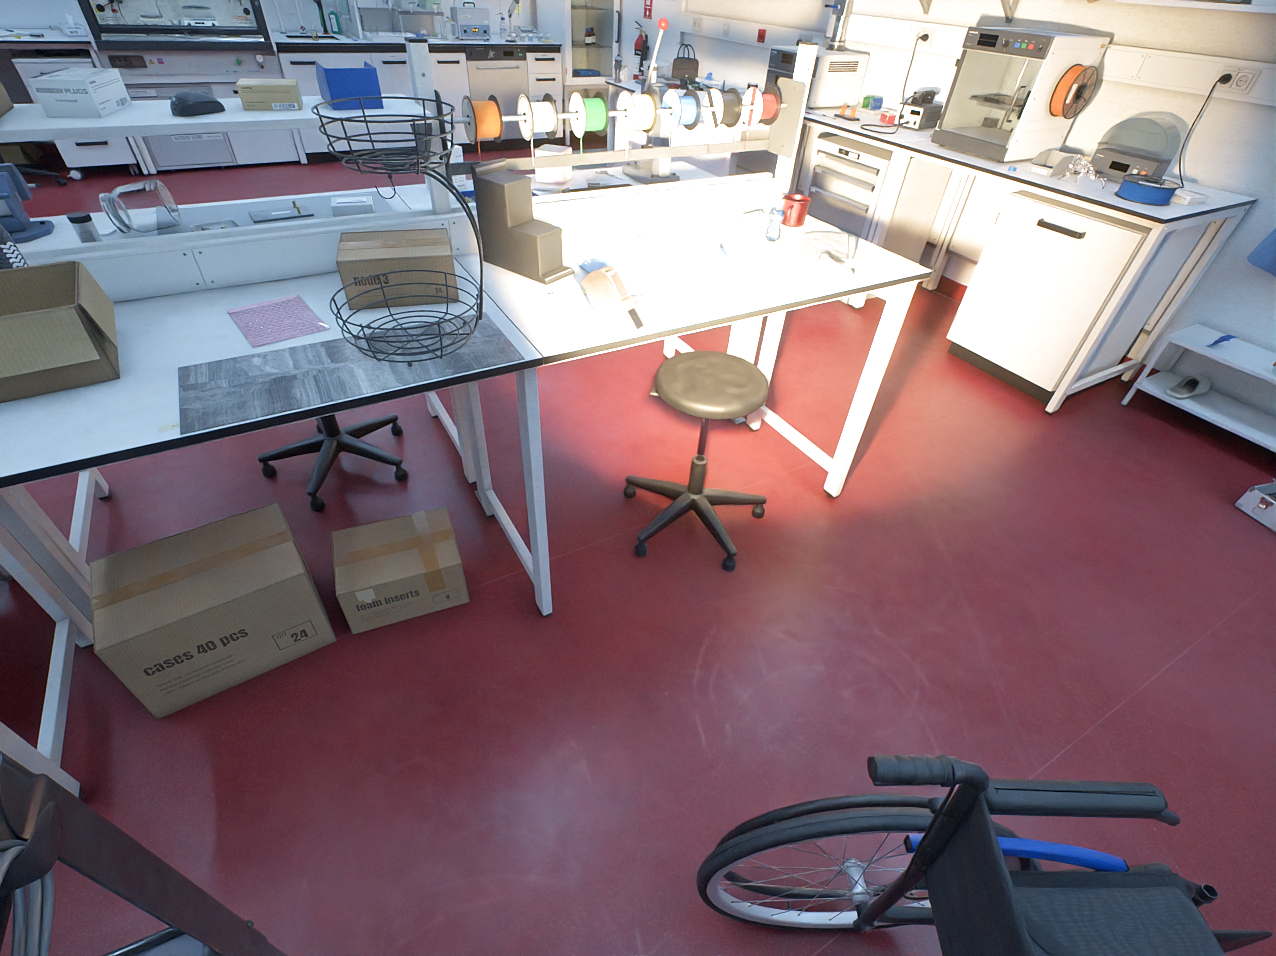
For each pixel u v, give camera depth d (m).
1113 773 1.561
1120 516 2.337
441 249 1.351
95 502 2.108
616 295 1.309
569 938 1.238
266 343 1.209
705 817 1.428
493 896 1.286
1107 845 1.428
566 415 2.661
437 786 1.450
